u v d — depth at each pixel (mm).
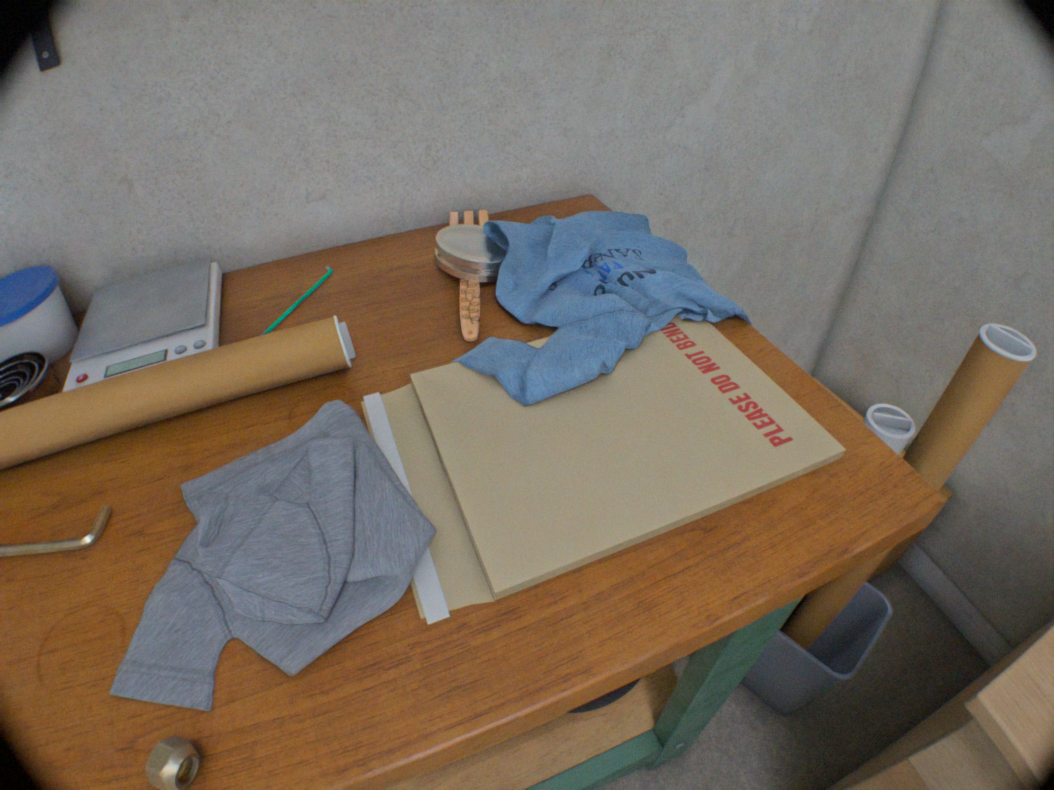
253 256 708
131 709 313
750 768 1030
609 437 462
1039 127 774
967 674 1128
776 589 371
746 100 847
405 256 716
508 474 435
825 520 410
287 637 345
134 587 376
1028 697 438
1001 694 444
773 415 478
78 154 544
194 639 347
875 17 827
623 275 617
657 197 906
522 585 371
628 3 681
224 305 644
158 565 390
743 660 665
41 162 529
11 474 453
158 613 357
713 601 366
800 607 974
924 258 1072
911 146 1019
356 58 607
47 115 503
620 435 464
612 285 606
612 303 564
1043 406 916
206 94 566
